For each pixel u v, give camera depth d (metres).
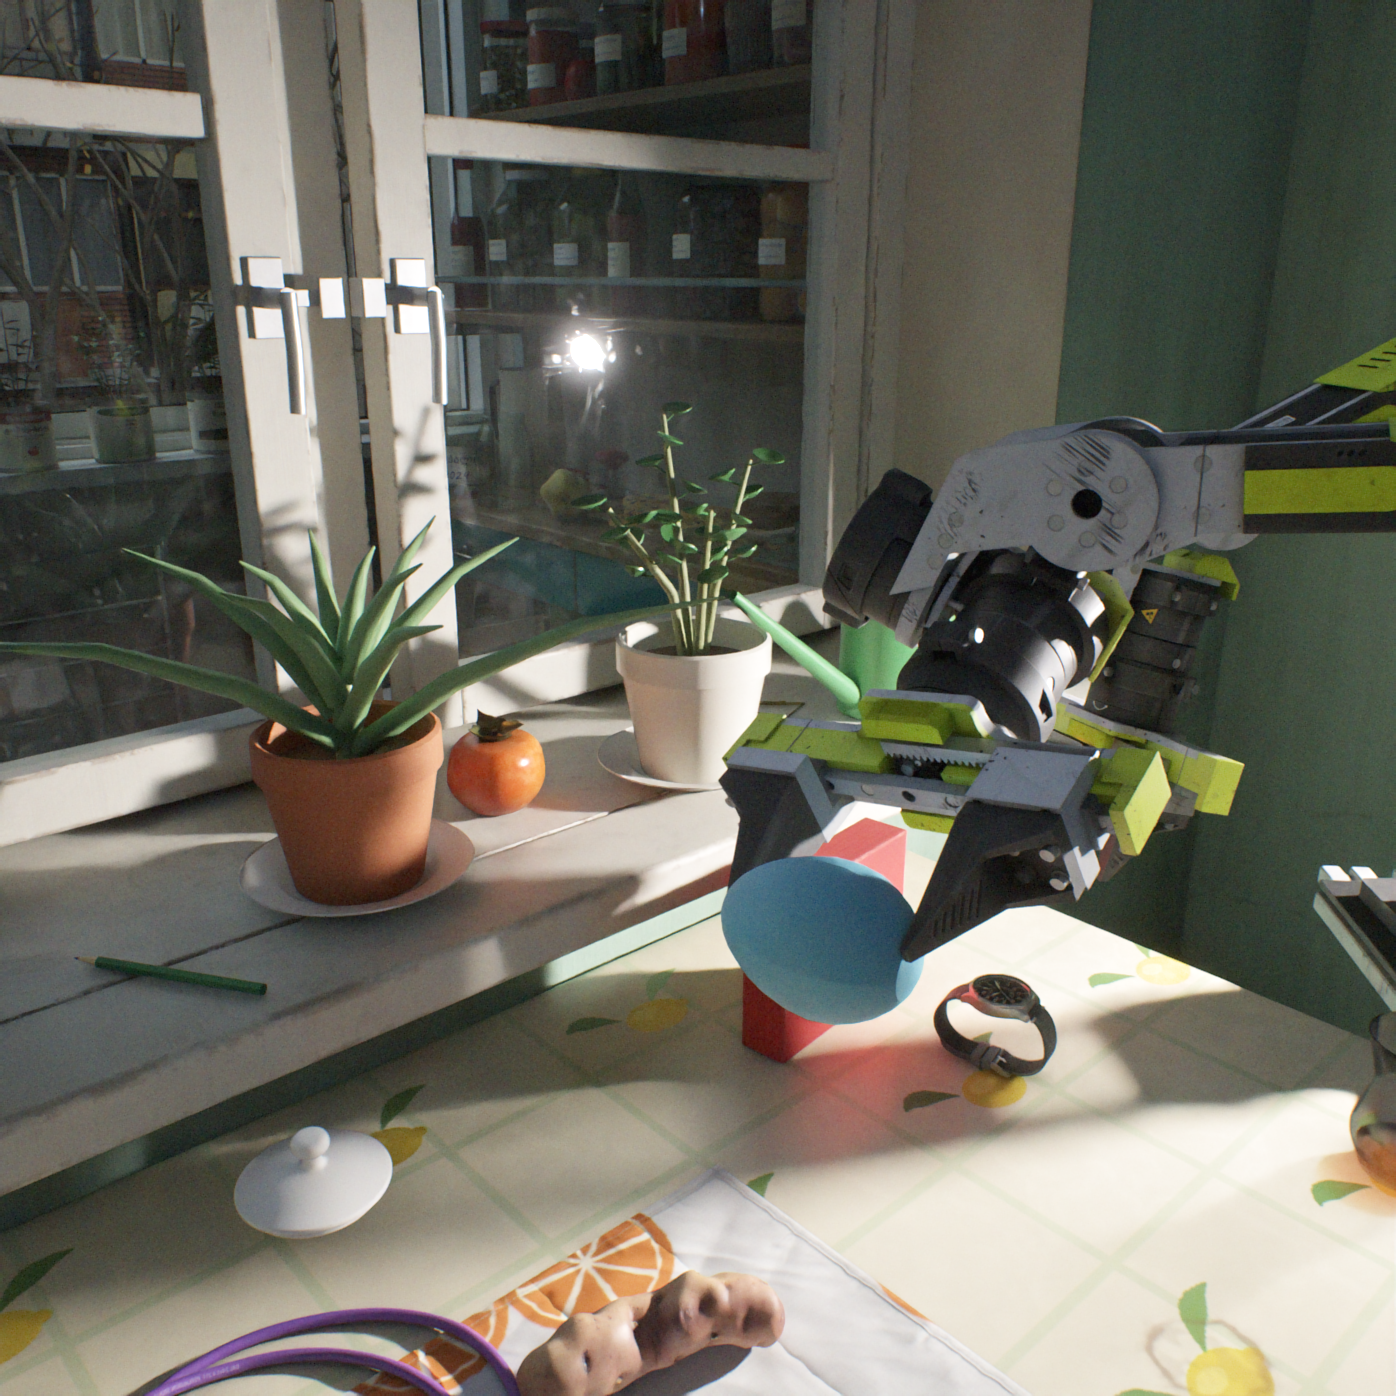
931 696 0.494
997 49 1.201
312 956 0.757
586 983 0.953
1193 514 0.483
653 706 0.971
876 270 1.309
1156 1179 0.748
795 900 0.441
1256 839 1.642
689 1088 0.830
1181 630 0.783
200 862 0.877
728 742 0.985
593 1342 0.581
